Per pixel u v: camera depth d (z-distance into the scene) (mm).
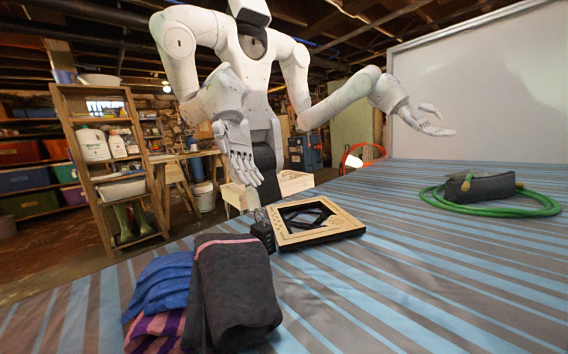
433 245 409
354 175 1015
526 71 874
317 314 284
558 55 807
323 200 660
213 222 2530
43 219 3308
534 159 914
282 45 780
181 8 552
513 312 260
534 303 269
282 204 661
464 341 232
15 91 3175
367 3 1759
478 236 423
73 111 1944
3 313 344
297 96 891
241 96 518
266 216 630
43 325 312
